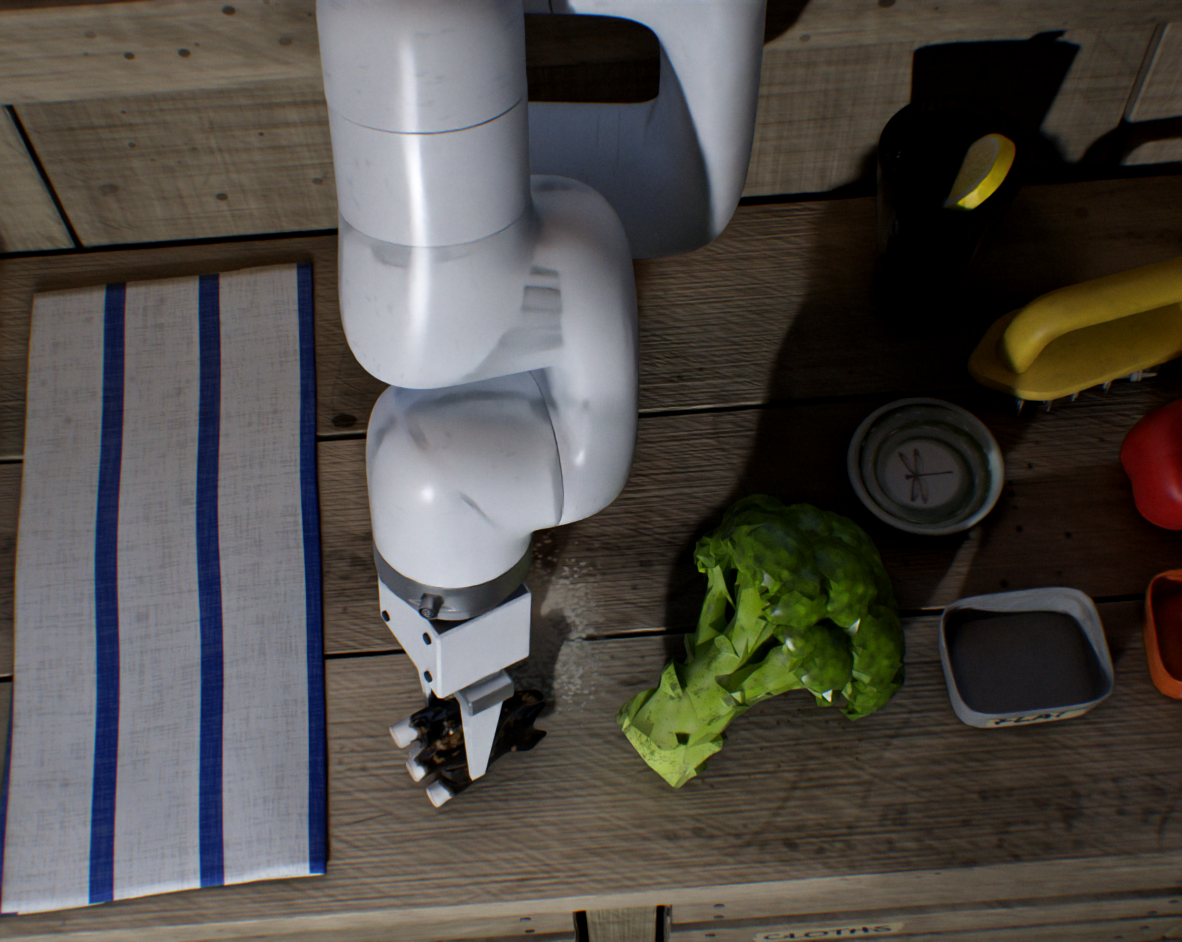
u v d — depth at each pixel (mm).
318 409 1131
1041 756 1010
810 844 990
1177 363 1129
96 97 1016
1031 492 1089
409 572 808
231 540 1086
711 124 789
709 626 986
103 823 1003
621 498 1095
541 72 1072
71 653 1053
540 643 1053
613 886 982
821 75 1096
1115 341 1093
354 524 1093
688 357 1141
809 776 1008
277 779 1009
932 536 1054
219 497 1100
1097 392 1121
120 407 1133
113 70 996
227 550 1083
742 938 1191
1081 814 993
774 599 915
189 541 1086
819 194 1207
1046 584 1060
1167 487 1020
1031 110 1141
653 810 1002
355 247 700
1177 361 1130
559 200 723
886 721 1022
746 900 1095
